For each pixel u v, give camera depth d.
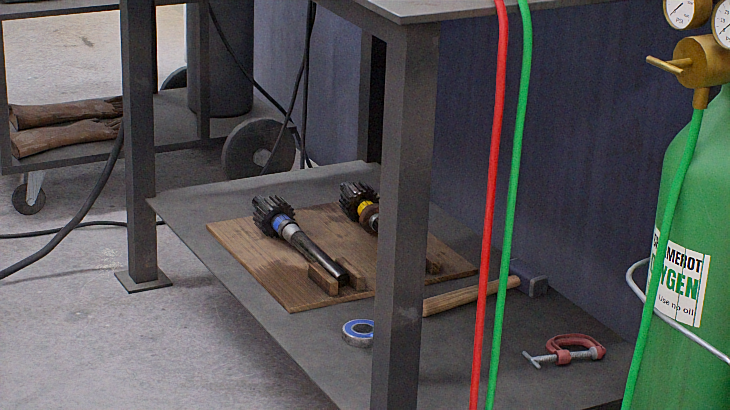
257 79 3.892
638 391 1.738
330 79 3.463
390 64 1.732
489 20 2.758
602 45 2.439
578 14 2.488
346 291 2.451
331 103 3.480
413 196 1.781
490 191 1.765
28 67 4.298
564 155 2.597
